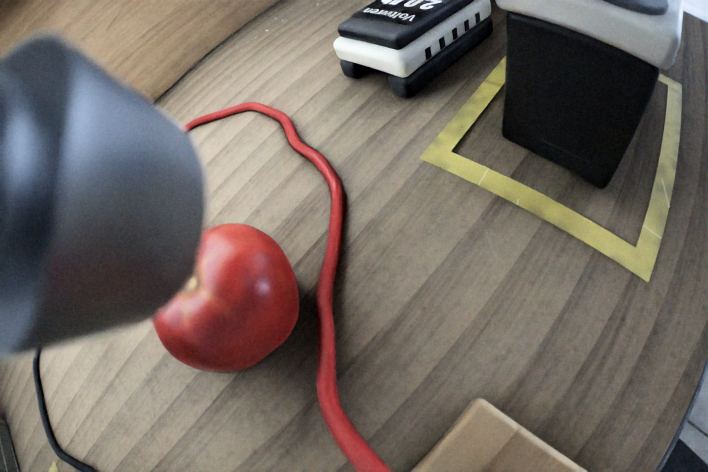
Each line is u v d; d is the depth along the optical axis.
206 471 0.126
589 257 0.115
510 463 0.082
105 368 0.176
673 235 0.101
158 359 0.164
